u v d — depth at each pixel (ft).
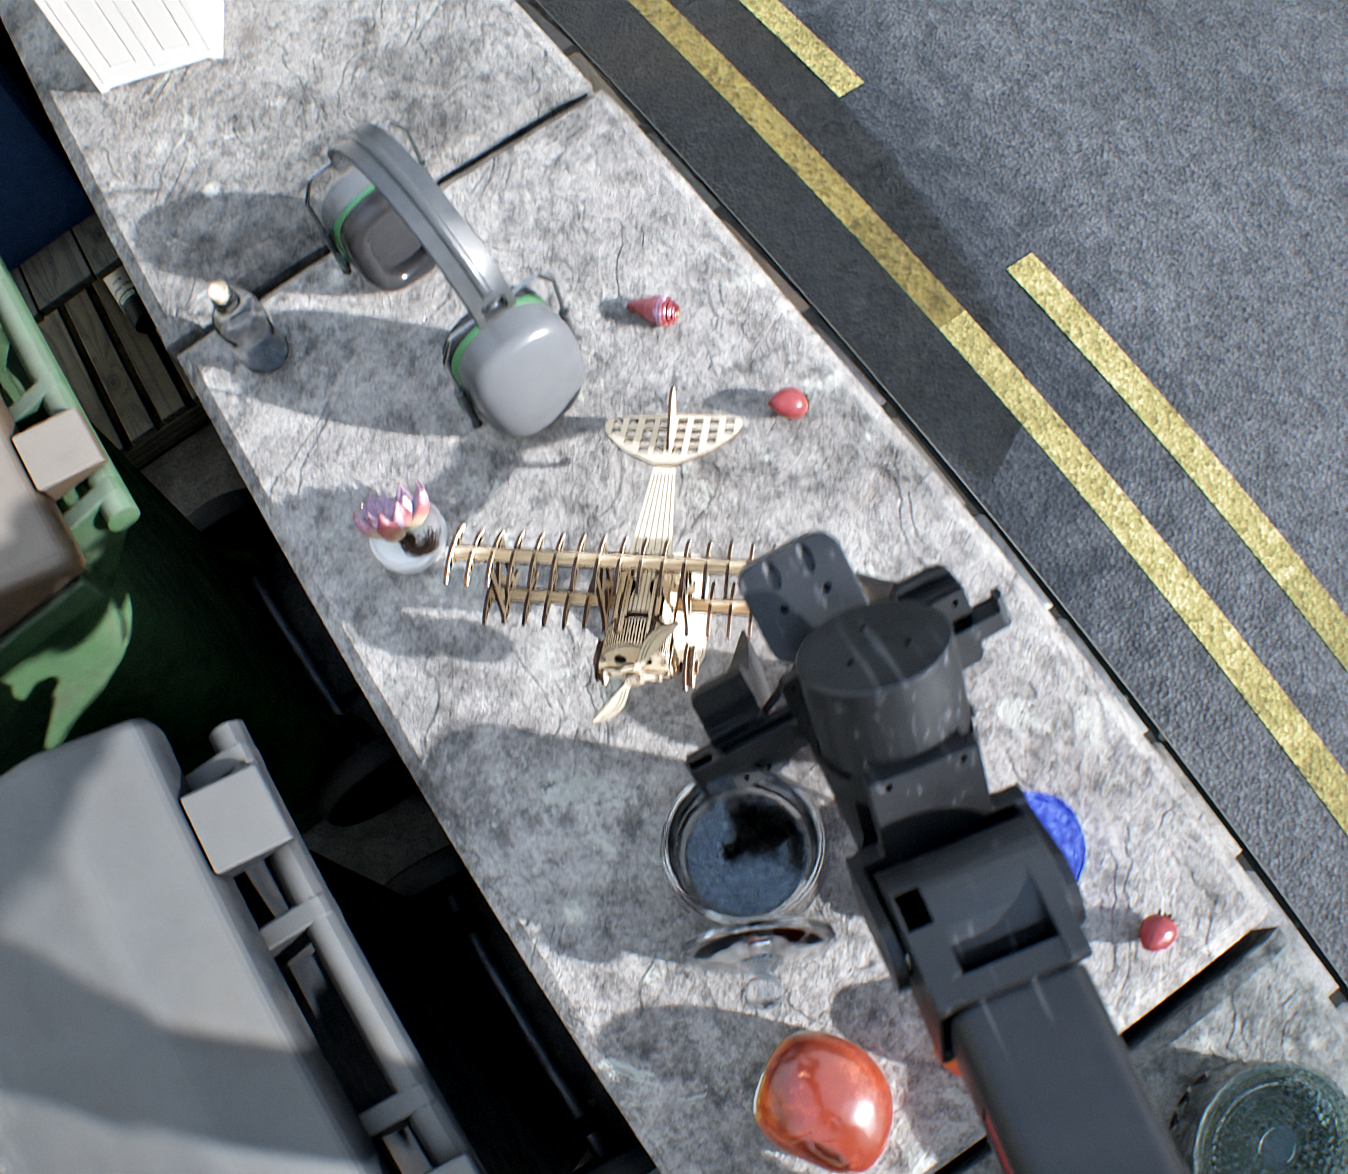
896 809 1.535
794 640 1.757
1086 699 2.655
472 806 2.753
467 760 2.789
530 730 2.793
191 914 2.520
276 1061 2.407
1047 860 1.418
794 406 2.889
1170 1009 2.510
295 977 2.794
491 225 3.243
